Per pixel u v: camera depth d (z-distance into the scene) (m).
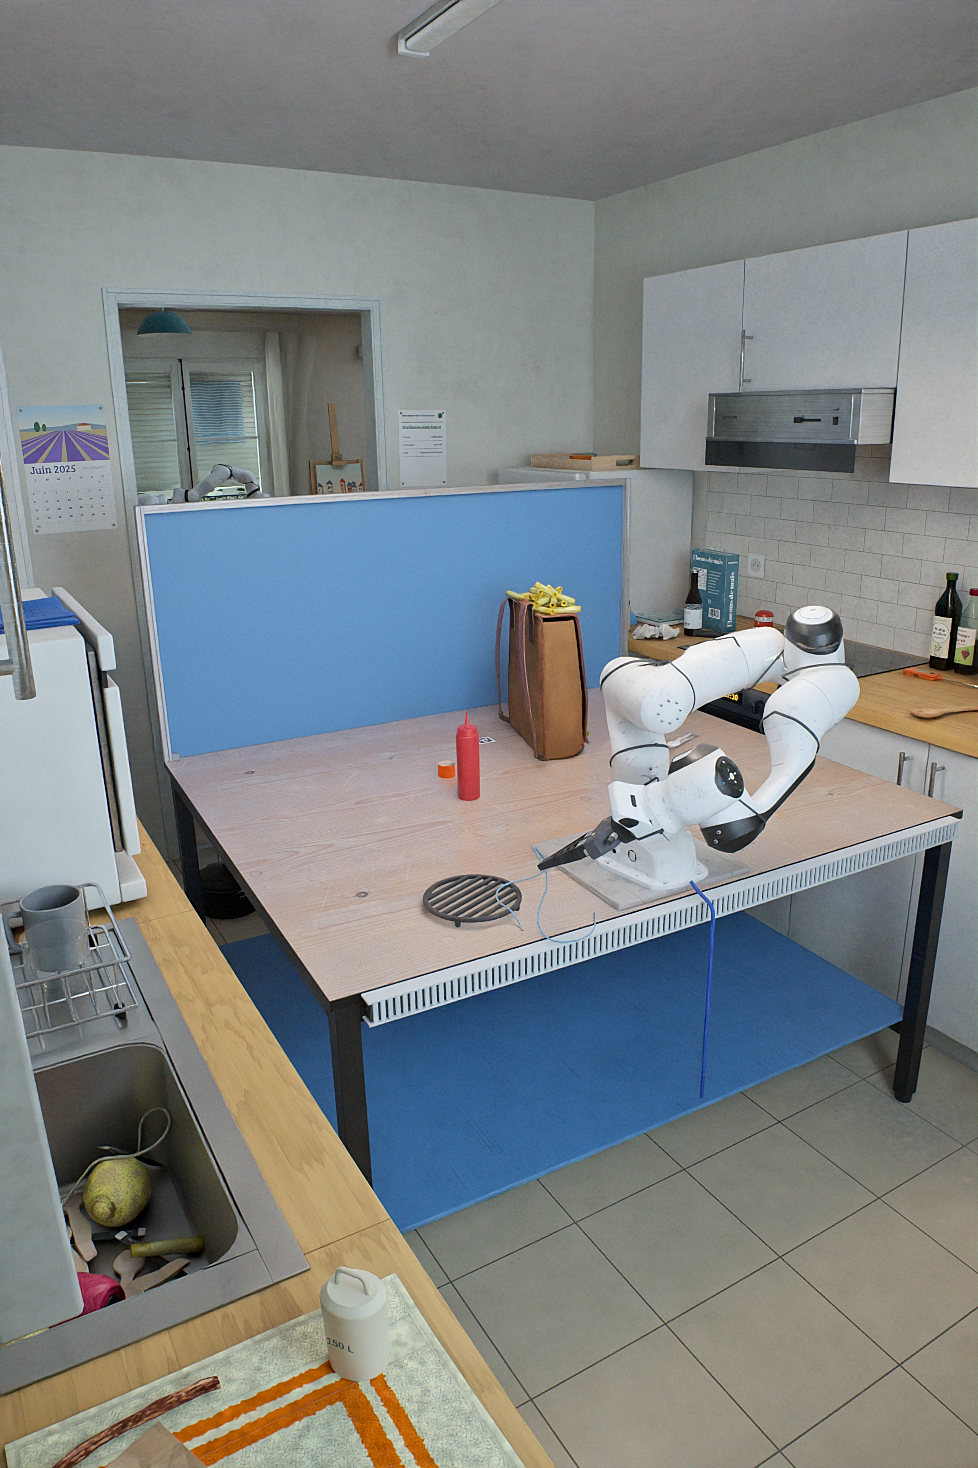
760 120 2.934
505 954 1.637
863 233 2.987
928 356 2.507
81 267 3.181
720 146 3.229
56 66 2.339
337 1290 0.760
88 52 2.260
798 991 2.483
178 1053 1.185
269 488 8.329
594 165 3.475
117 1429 0.715
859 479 3.156
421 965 1.602
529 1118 2.049
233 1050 1.195
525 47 2.328
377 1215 0.939
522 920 1.741
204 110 2.742
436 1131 2.015
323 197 3.514
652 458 3.520
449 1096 2.122
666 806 1.528
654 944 2.724
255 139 3.053
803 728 1.660
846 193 3.012
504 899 1.818
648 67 2.474
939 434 2.520
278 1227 0.921
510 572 2.960
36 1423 0.730
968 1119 2.340
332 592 2.707
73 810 1.468
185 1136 1.124
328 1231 0.920
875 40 2.272
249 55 2.331
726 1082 2.147
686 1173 2.201
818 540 3.346
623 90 2.655
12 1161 0.185
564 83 2.594
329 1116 2.063
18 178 3.023
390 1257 0.890
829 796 2.275
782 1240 2.007
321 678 2.755
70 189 3.105
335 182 3.522
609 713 1.897
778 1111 2.394
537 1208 2.111
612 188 3.837
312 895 1.845
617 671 1.872
